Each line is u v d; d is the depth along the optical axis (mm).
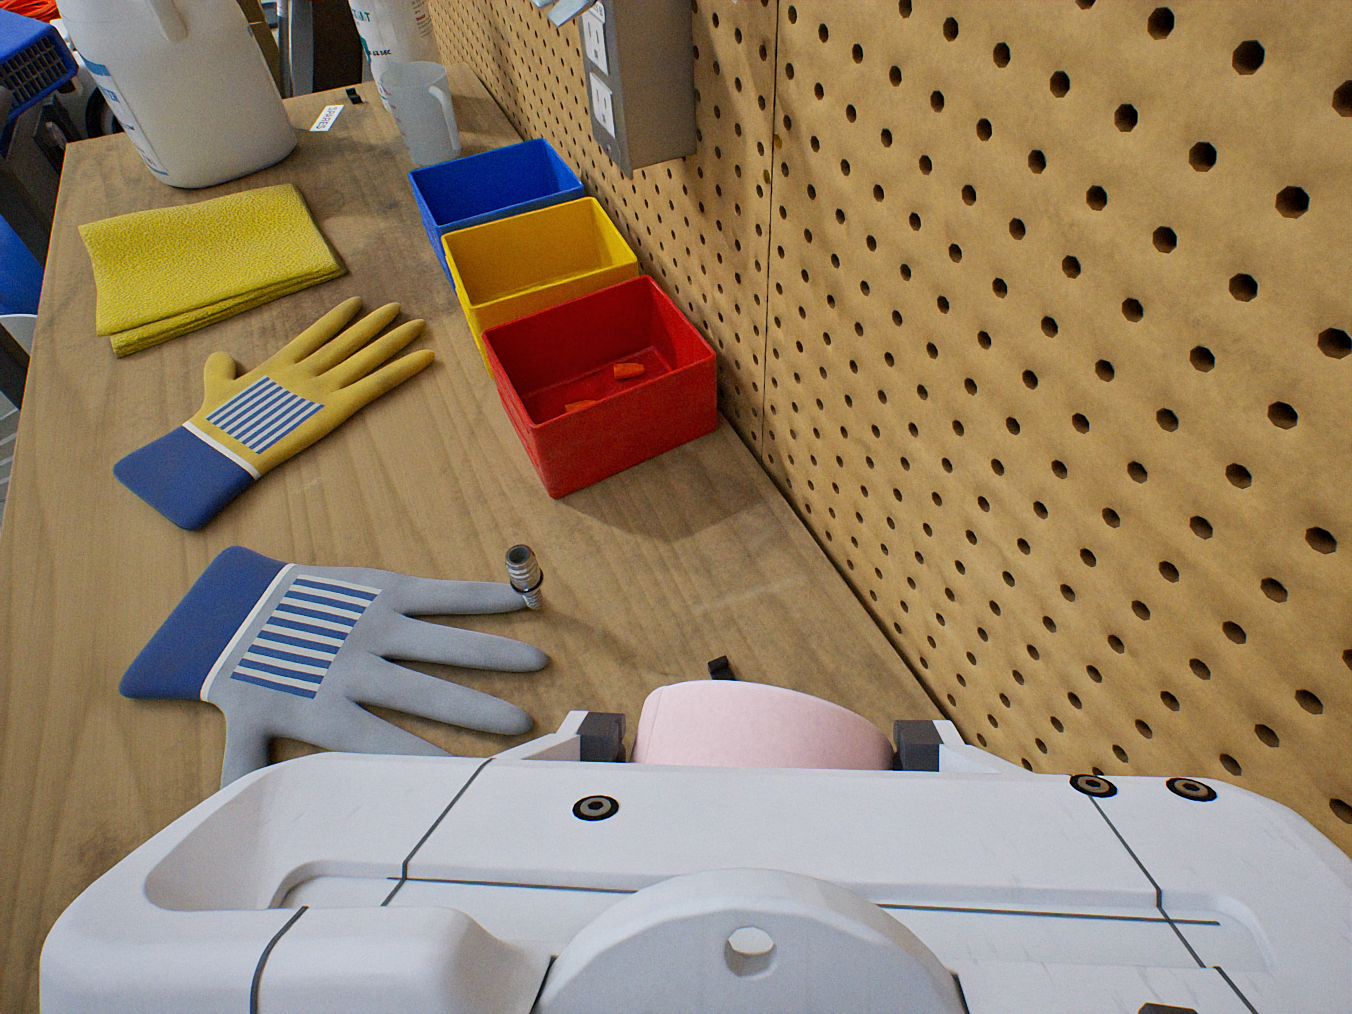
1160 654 276
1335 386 190
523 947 100
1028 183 256
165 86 756
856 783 146
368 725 413
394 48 887
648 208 615
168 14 727
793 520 523
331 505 533
